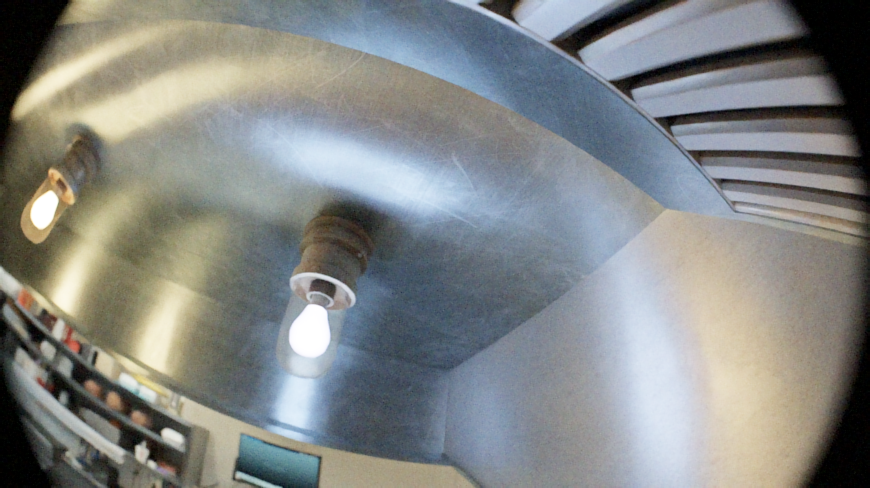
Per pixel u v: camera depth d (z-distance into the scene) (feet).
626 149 1.027
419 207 1.628
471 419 2.625
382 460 7.148
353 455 6.958
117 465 3.759
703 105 0.527
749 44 0.263
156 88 1.048
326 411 2.678
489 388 2.562
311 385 2.760
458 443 2.653
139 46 0.832
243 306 2.751
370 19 0.768
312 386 2.759
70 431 3.291
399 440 2.775
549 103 0.972
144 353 2.122
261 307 2.705
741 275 0.901
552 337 2.070
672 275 1.298
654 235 1.479
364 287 2.242
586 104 0.858
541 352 2.122
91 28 0.621
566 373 1.812
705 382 0.924
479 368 2.838
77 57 0.715
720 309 0.972
